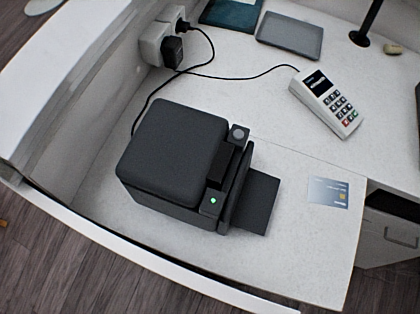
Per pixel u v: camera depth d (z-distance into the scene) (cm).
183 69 62.3
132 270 125.5
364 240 85.2
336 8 72.2
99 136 51.0
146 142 38.3
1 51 195.5
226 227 40.8
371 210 65.4
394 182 50.8
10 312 110.1
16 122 30.2
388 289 120.2
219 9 70.8
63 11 40.4
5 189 140.7
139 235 45.8
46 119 33.6
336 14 74.0
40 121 31.8
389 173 51.7
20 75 33.8
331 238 45.9
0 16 222.3
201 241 45.6
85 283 121.2
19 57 35.5
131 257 30.9
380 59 67.2
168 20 54.1
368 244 87.2
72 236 131.3
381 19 68.0
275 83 61.0
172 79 60.9
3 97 32.1
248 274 43.3
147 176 36.1
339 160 52.8
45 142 36.4
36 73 33.8
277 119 56.7
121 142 53.6
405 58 68.6
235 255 44.7
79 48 35.8
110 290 120.5
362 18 71.0
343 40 69.6
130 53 51.1
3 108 31.2
